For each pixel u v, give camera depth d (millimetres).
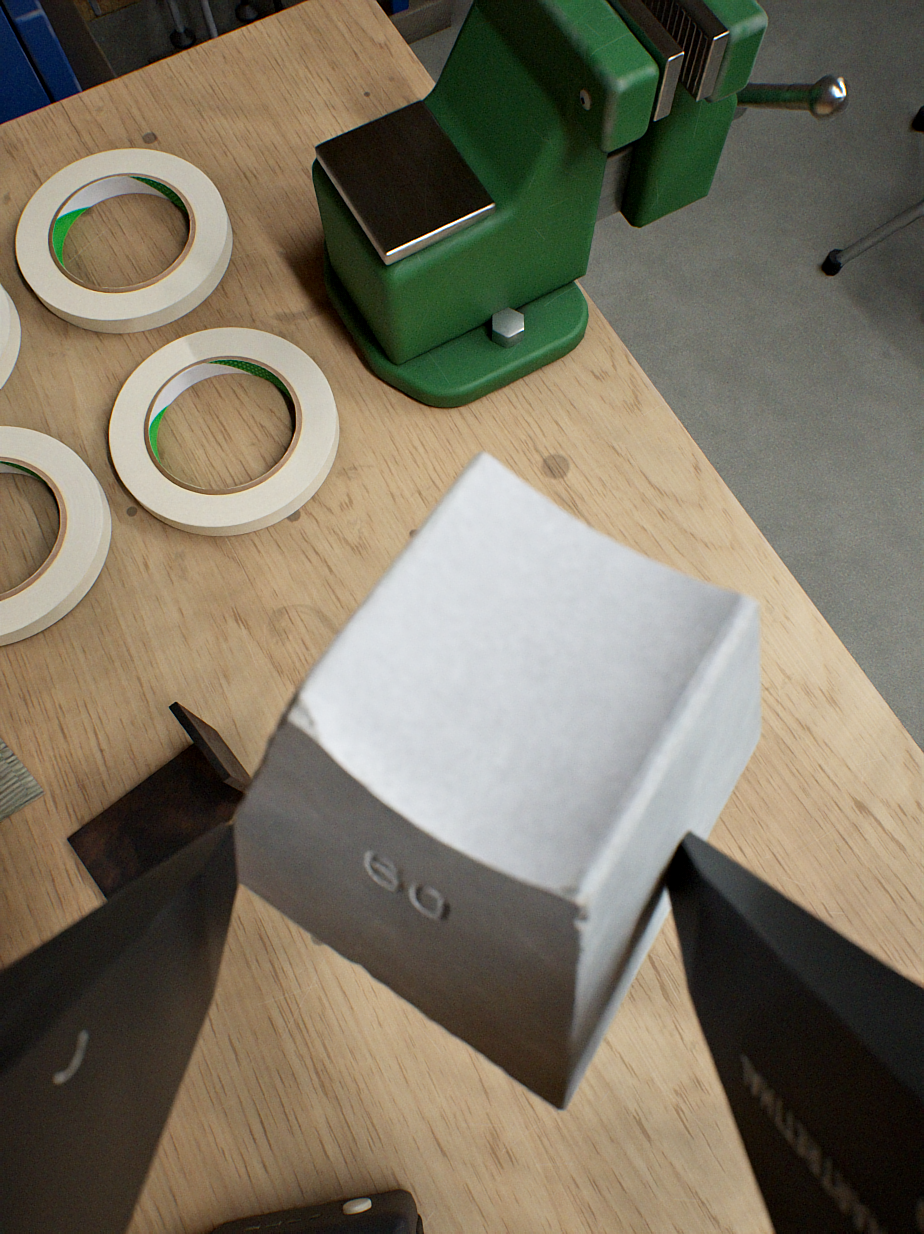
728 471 1466
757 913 97
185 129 541
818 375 1522
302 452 458
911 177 1652
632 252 1606
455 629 95
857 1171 77
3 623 427
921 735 1326
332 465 469
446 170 411
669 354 1538
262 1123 372
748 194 1644
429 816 89
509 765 91
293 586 447
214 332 481
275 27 566
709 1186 364
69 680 433
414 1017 384
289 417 478
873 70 1733
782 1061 90
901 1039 76
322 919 131
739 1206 362
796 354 1536
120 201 524
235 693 430
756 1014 95
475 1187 365
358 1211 339
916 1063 73
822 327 1552
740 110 471
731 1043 101
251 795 111
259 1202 364
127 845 404
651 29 348
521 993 105
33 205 508
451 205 404
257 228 517
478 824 88
